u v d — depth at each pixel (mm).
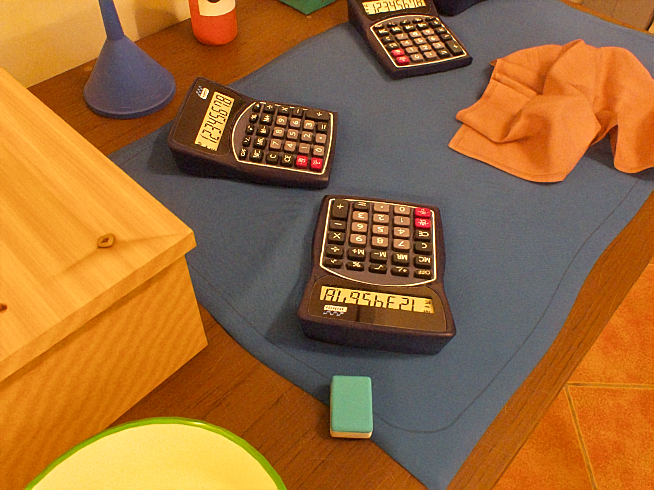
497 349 394
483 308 417
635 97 562
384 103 577
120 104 538
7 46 558
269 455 342
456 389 374
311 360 382
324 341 386
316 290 387
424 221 446
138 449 289
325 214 451
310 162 493
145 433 284
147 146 518
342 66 619
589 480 1075
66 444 324
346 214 447
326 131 516
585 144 513
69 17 589
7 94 336
